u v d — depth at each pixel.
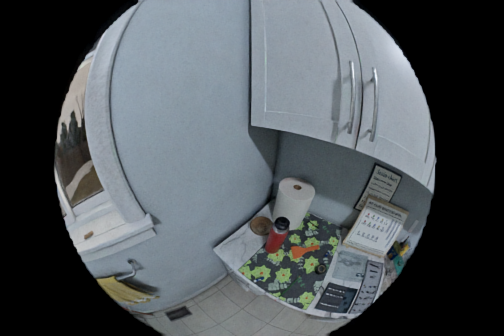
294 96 0.286
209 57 0.253
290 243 0.509
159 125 0.234
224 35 0.241
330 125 0.239
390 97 0.086
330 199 0.570
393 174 0.241
